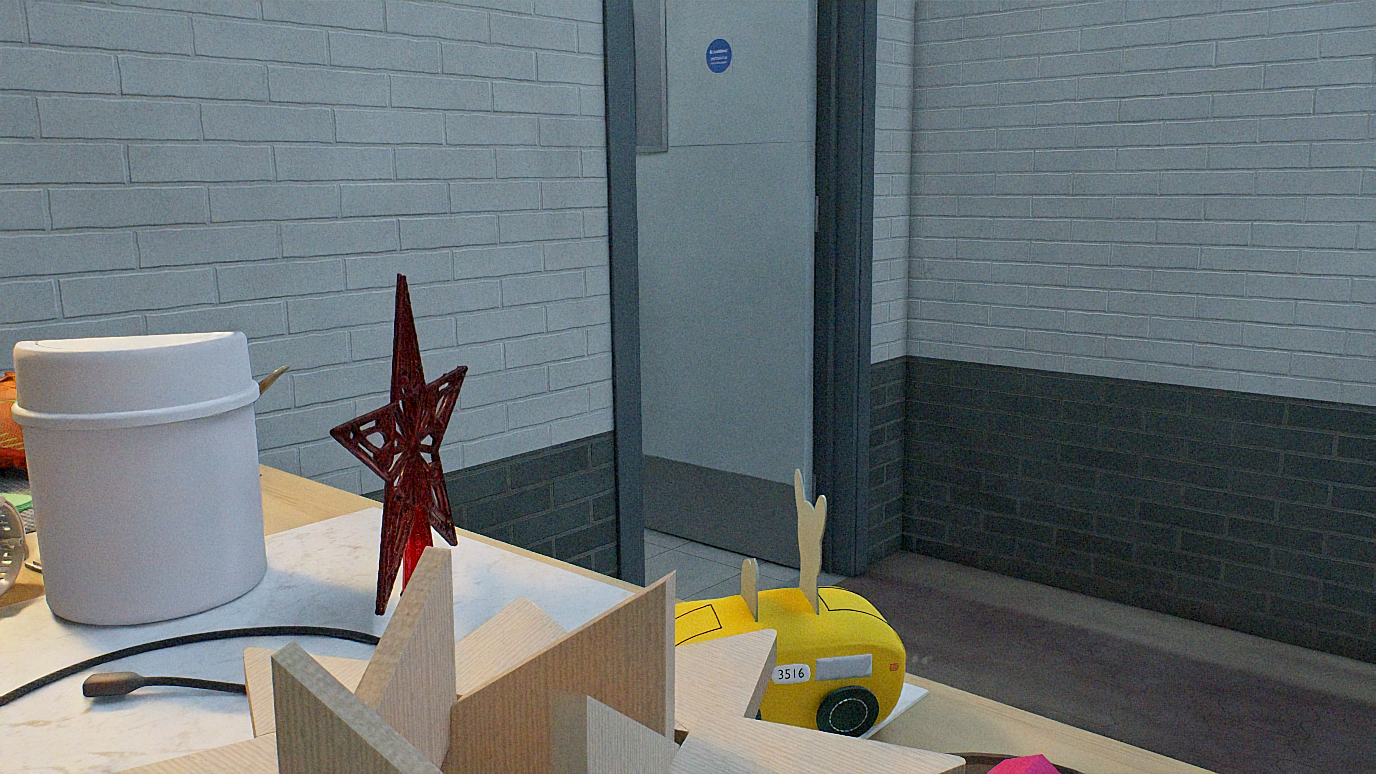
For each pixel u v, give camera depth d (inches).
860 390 121.38
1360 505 100.11
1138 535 114.13
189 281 64.13
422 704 14.54
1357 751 86.27
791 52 117.02
